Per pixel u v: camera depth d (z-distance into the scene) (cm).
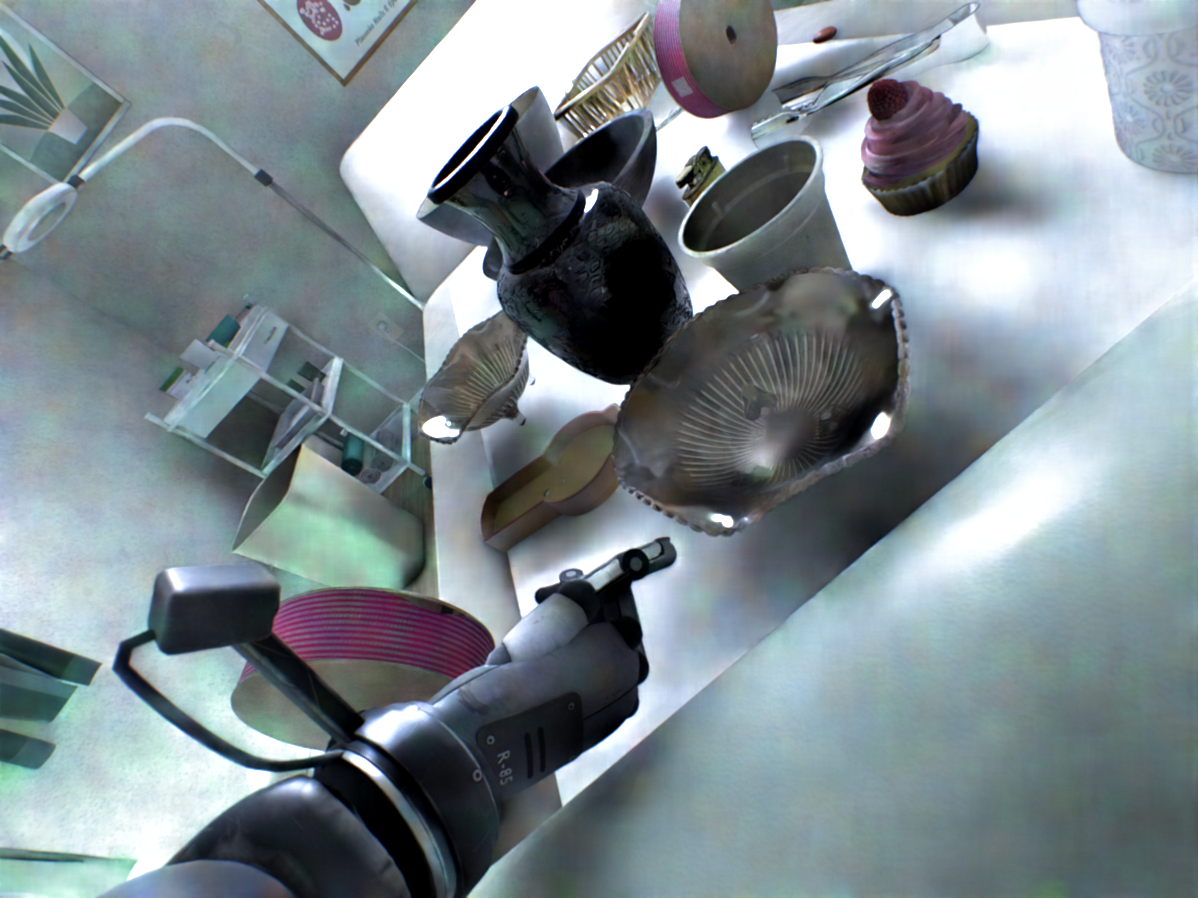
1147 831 12.4
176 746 127.6
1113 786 12.8
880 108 32.9
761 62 60.8
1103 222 27.7
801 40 63.2
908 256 34.7
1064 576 14.6
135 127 184.6
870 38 53.2
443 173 35.9
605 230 33.9
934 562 17.3
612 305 35.4
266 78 187.5
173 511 170.6
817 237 32.8
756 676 19.5
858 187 41.7
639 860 17.9
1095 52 34.2
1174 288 24.0
